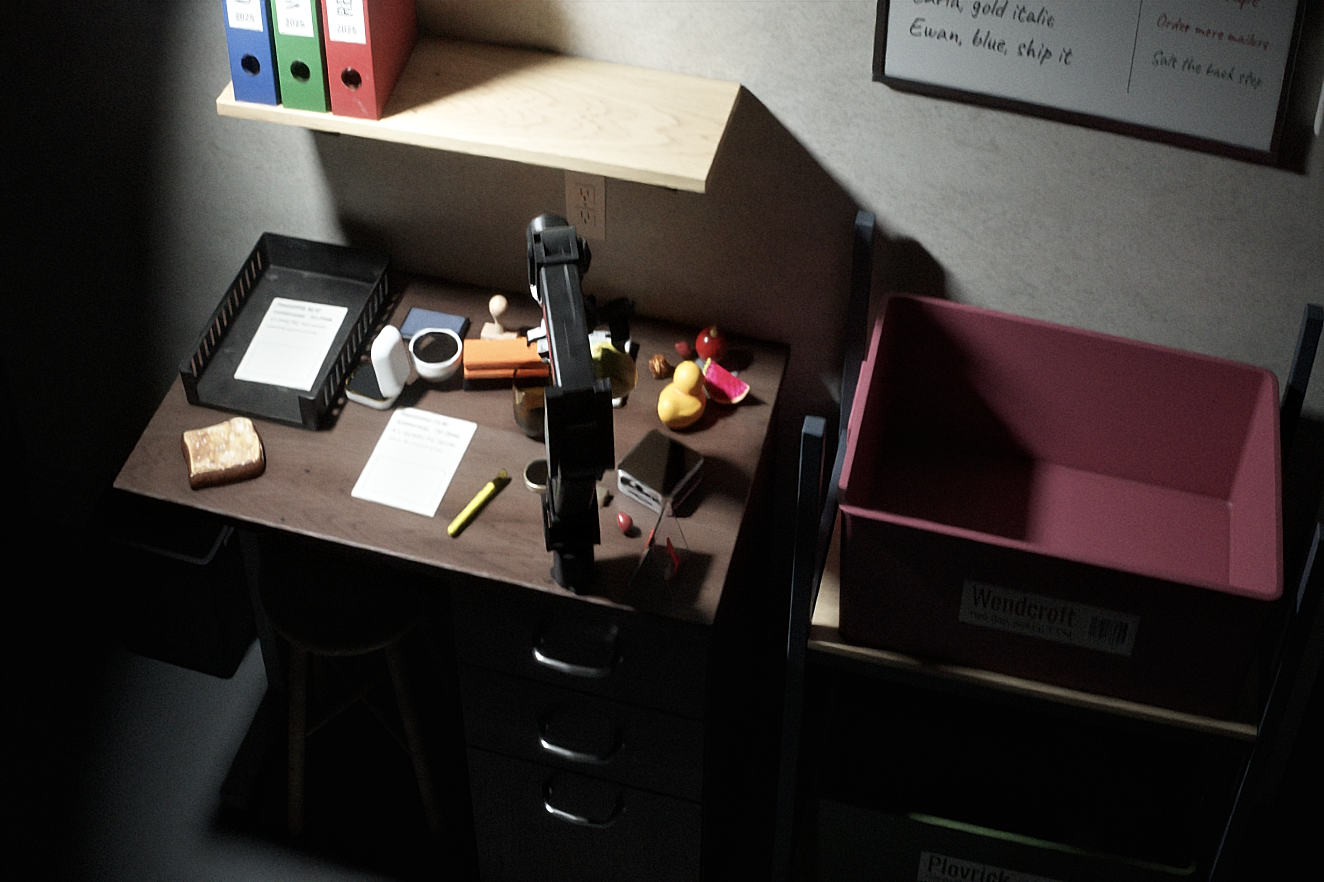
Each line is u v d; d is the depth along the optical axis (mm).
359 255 2959
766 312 2869
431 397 2796
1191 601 2319
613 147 2508
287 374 2825
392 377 2733
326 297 2964
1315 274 2536
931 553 2397
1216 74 2386
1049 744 3110
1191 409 2662
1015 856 2715
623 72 2648
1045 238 2641
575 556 2477
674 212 2804
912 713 3162
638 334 2903
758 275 2831
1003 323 2676
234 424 2712
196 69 2889
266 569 2941
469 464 2691
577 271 2284
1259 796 3175
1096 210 2587
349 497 2641
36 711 3326
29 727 3298
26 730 3292
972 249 2690
